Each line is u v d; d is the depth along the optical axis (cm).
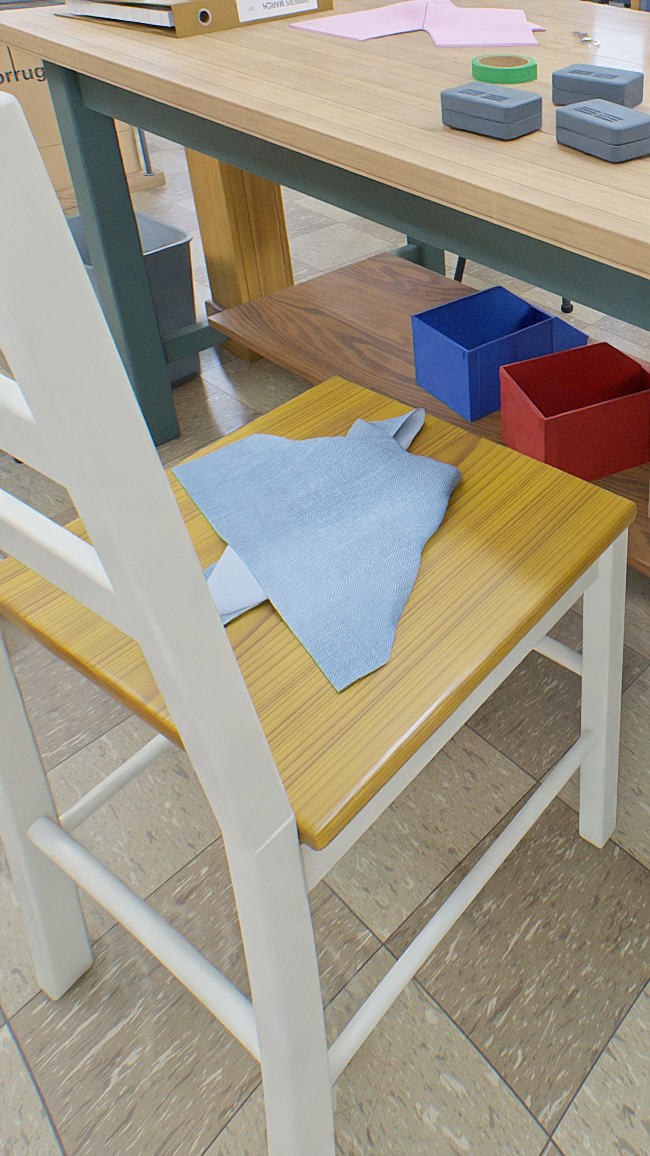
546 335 150.0
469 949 97.9
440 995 94.3
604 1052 90.7
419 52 129.8
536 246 92.2
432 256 210.1
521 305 164.6
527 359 137.7
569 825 109.7
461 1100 87.6
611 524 87.0
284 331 168.7
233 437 97.4
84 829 108.4
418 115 102.9
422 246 207.6
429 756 72.6
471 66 123.8
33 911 89.6
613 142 88.9
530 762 116.7
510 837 89.6
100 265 155.7
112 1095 89.2
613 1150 85.2
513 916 100.8
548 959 97.2
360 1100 87.7
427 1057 90.1
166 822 109.0
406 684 70.6
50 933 91.5
